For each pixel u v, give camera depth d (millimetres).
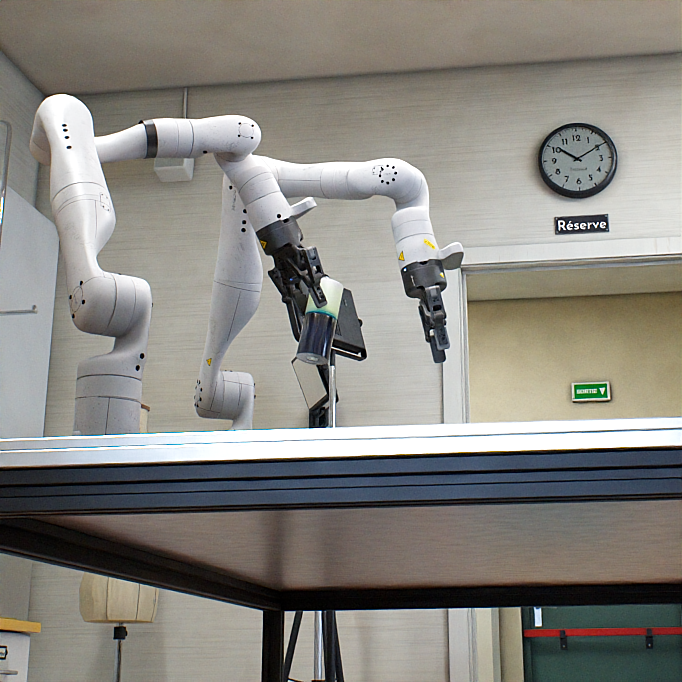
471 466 1251
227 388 2553
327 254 5177
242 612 4746
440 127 5298
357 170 2451
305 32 5068
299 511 1646
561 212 5103
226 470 1279
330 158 5318
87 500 1287
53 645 4799
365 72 5404
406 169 2398
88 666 4756
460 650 4587
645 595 2931
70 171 2120
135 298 1950
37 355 5003
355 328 3929
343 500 1255
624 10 4929
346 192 2464
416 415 4907
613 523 1806
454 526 1820
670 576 2722
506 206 5143
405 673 4598
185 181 5372
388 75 5411
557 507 1635
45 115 2214
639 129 5177
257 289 2565
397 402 4934
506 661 7851
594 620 8053
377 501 1251
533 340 8502
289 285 2398
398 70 5390
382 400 4944
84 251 1986
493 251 5074
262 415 4988
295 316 3710
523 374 8434
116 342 1986
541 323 8533
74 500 1288
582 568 2509
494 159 5218
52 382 5151
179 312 5178
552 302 8571
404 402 4930
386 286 5098
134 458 1285
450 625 4621
